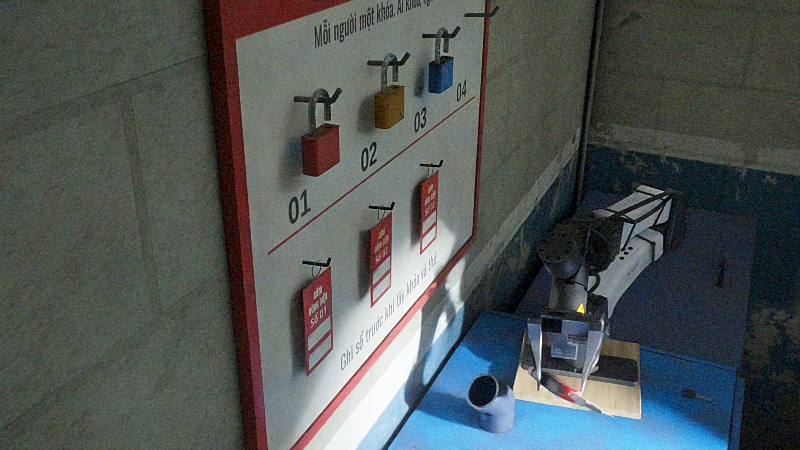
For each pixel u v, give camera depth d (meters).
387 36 0.934
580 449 1.231
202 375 0.740
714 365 1.436
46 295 0.546
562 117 2.004
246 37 0.677
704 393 1.362
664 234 1.428
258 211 0.748
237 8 0.658
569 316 1.177
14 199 0.506
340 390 1.007
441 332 1.405
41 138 0.516
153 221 0.634
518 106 1.593
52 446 0.578
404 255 1.124
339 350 0.980
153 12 0.589
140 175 0.610
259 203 0.747
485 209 1.515
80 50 0.532
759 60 2.041
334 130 0.780
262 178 0.743
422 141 1.103
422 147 1.108
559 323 1.222
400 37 0.969
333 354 0.966
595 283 1.318
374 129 0.950
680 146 2.210
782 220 2.175
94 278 0.585
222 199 0.715
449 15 1.106
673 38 2.106
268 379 0.828
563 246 1.191
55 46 0.512
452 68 1.053
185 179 0.661
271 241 0.780
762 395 2.403
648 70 2.165
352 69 0.868
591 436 1.259
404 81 1.006
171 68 0.619
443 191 1.226
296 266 0.837
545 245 1.205
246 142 0.707
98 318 0.597
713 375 1.409
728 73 2.084
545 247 1.203
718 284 1.794
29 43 0.494
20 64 0.490
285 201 0.790
